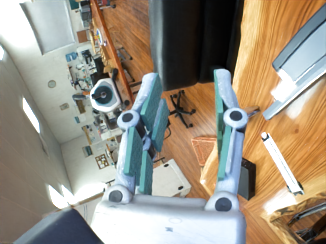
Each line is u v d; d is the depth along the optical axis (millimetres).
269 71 517
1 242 2112
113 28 4676
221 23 649
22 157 3660
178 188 3813
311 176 485
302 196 536
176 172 4036
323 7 294
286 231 684
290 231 682
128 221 91
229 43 734
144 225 88
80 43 5879
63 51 5750
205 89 2227
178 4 553
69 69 6115
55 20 4989
